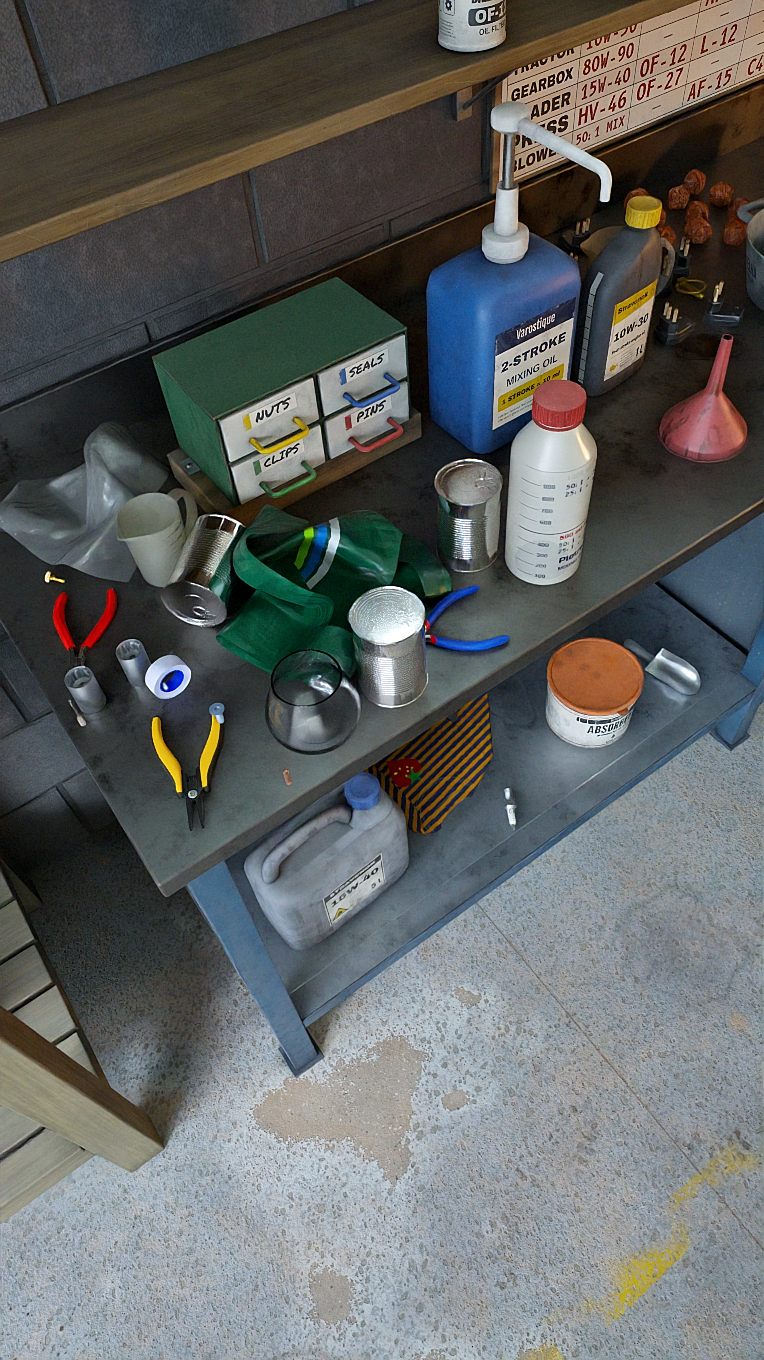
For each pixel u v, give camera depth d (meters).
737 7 1.459
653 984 1.625
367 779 1.386
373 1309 1.363
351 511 1.145
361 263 1.335
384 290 1.392
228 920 1.039
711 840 1.786
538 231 1.503
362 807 1.374
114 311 1.182
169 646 1.030
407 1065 1.569
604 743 1.663
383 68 0.985
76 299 1.142
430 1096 1.537
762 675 1.706
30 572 1.117
